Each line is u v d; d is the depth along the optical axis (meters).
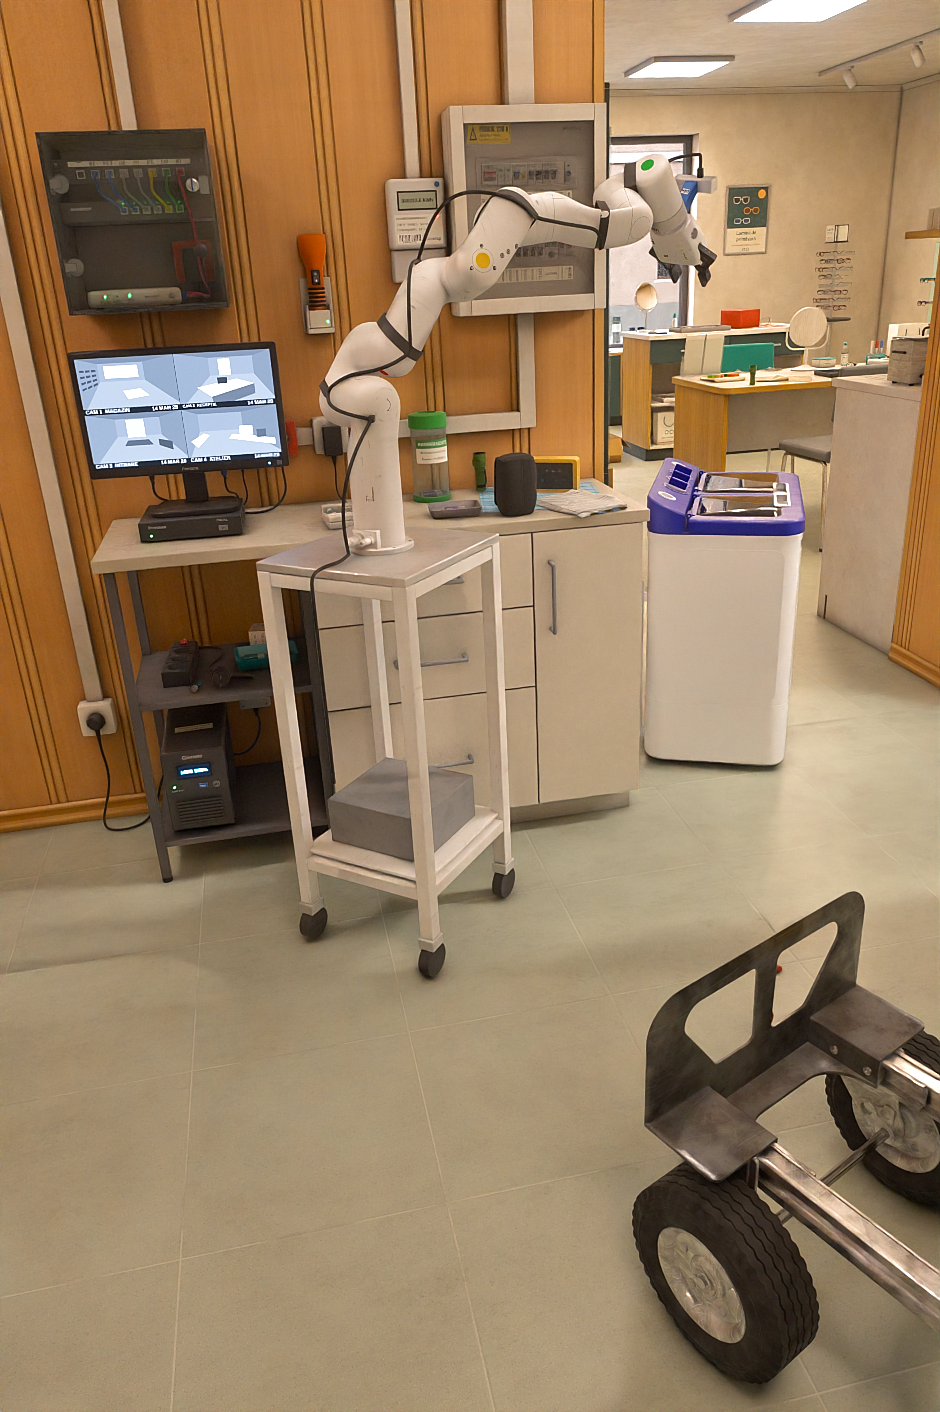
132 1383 1.343
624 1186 1.594
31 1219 1.588
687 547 2.658
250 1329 1.405
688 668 2.783
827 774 2.826
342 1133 1.719
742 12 5.828
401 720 2.409
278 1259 1.503
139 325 2.357
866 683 3.409
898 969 2.046
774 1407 1.278
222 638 2.673
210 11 2.162
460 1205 1.576
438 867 2.061
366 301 2.440
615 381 8.922
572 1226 1.532
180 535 2.257
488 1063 1.855
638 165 1.935
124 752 2.733
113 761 2.736
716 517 2.634
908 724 3.100
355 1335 1.390
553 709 2.483
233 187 2.293
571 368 2.601
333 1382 1.332
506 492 2.301
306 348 2.451
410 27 2.228
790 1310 1.205
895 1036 1.468
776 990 2.004
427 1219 1.555
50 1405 1.321
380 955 2.165
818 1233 1.232
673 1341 1.362
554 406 2.628
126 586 2.572
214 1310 1.433
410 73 2.260
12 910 2.387
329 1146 1.695
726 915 2.240
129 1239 1.547
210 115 2.233
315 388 2.489
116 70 2.145
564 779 2.564
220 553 2.175
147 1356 1.376
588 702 2.496
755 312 7.247
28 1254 1.530
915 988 1.991
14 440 2.392
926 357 3.218
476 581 2.319
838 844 2.489
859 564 3.738
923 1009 1.935
